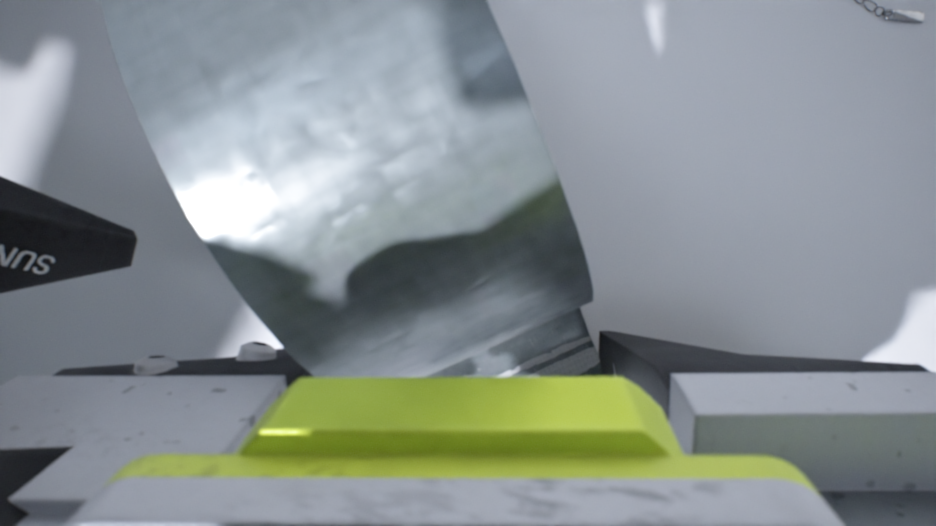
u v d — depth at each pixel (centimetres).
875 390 7.6
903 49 14.6
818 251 14.6
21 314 16.1
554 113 15.2
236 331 15.6
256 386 8.2
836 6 14.8
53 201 10.0
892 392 7.6
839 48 14.7
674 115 15.0
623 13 15.1
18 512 5.9
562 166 15.1
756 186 14.8
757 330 14.7
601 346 14.2
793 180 14.7
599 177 15.1
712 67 14.9
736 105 14.9
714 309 14.8
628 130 15.0
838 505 7.1
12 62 16.3
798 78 14.8
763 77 14.8
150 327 15.8
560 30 15.2
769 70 14.8
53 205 9.9
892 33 14.6
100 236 10.3
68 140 16.1
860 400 7.4
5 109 16.3
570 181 15.1
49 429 7.2
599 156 15.1
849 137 14.6
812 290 14.6
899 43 14.6
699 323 14.8
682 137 14.9
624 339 12.6
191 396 7.9
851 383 7.8
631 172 15.0
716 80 14.9
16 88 16.3
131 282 15.9
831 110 14.7
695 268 14.8
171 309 15.8
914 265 14.4
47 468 6.4
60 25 16.2
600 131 15.1
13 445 6.9
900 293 14.5
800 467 7.3
